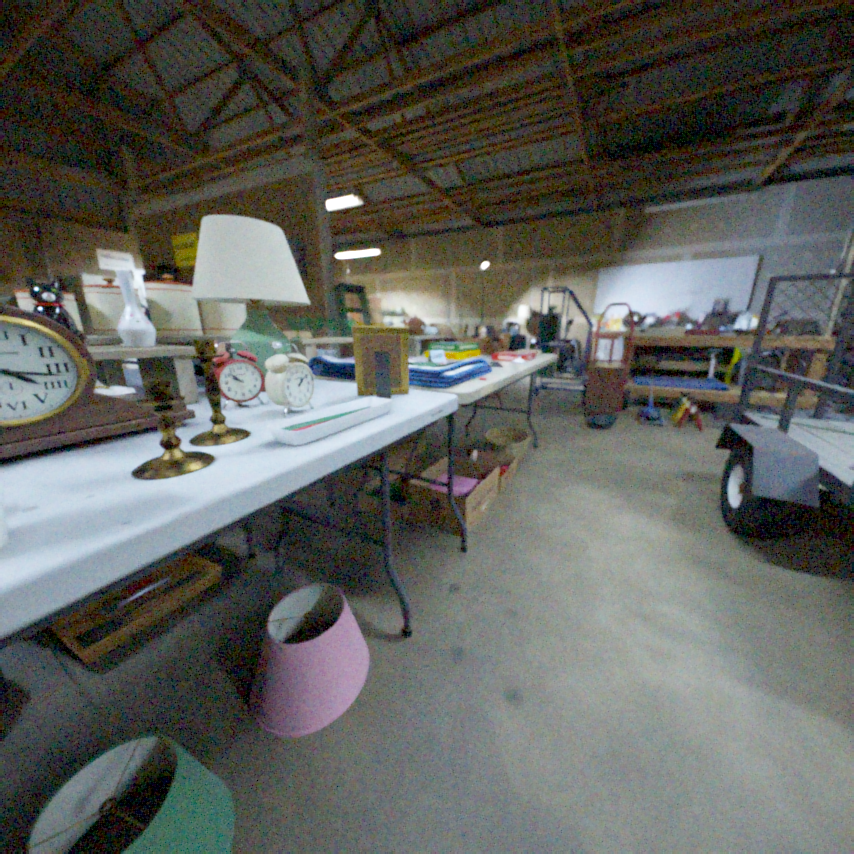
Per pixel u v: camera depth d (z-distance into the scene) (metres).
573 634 1.043
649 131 5.234
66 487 0.407
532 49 4.355
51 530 0.323
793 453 1.311
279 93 5.552
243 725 0.807
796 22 3.686
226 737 0.785
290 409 0.761
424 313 8.921
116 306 0.921
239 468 0.460
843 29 3.650
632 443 2.769
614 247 6.644
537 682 0.904
